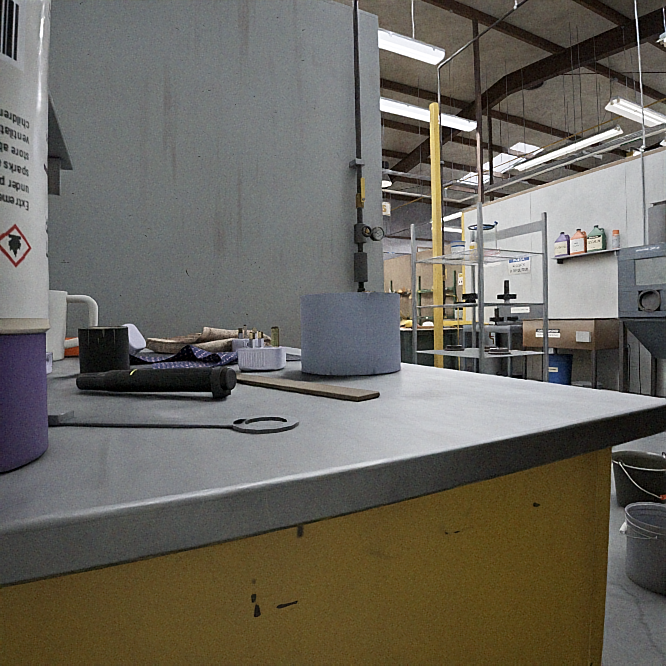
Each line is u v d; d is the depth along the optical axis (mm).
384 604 187
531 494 228
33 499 127
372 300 411
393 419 230
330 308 412
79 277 1286
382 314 417
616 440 228
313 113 1612
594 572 259
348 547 179
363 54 1702
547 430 205
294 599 169
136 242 1355
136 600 143
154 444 188
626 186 4362
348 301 408
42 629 130
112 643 140
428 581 198
